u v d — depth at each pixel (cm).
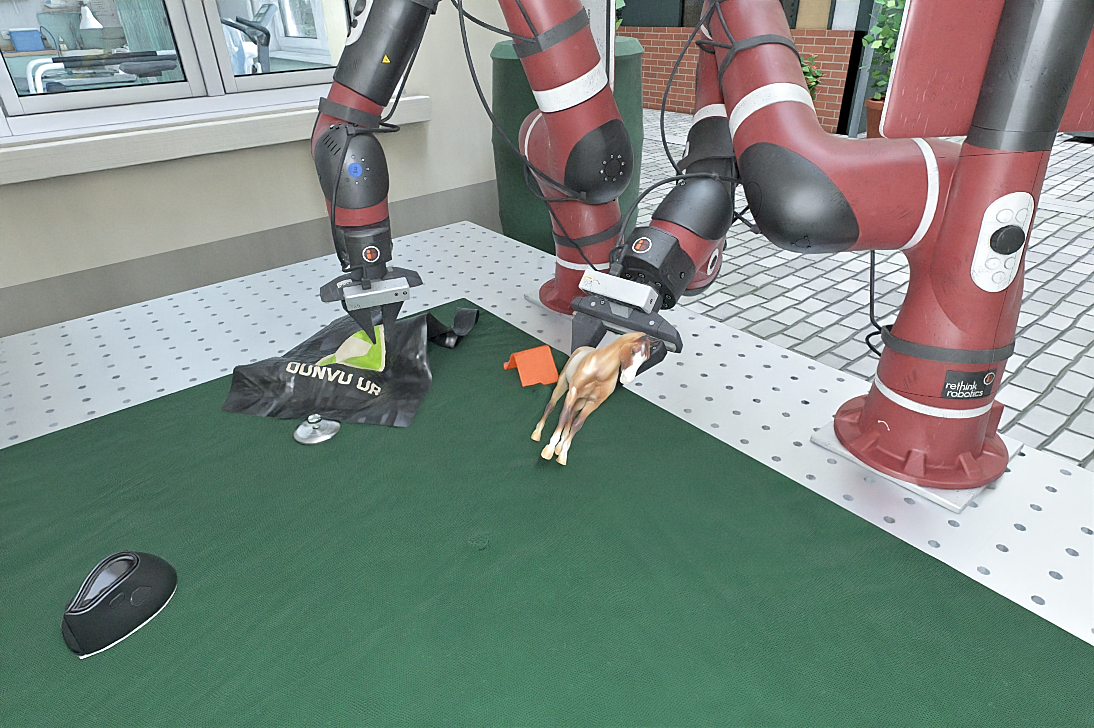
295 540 77.0
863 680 59.3
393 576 71.7
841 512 78.3
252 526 79.3
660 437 92.6
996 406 82.8
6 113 197.6
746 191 81.7
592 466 87.4
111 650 64.6
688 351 114.5
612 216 122.4
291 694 59.9
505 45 229.7
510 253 160.8
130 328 129.7
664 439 92.1
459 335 117.0
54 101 199.3
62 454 93.4
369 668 62.0
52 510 83.0
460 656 62.8
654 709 57.6
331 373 103.9
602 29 101.4
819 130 78.4
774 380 105.2
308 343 119.3
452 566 72.8
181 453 92.7
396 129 91.6
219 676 61.7
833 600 67.2
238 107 229.7
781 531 75.9
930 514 77.7
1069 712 56.2
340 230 90.5
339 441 94.0
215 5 216.2
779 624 64.8
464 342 119.9
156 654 64.0
